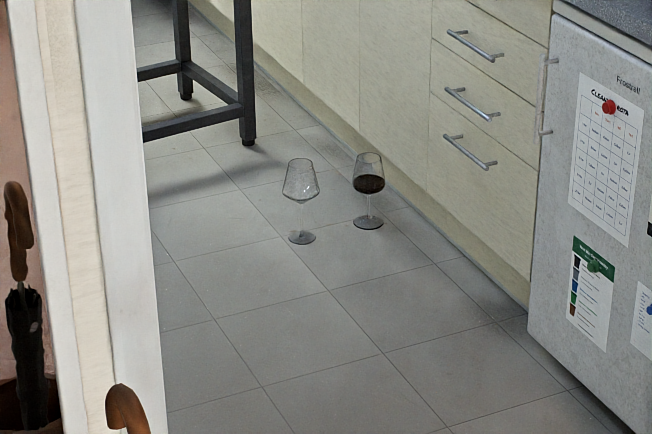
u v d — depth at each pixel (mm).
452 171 3219
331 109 4021
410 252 3408
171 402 2846
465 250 3389
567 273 2784
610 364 2704
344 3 3602
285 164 3871
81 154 1542
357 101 3663
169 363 2976
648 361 2573
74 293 1623
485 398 2848
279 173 3819
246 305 3189
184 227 3538
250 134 3963
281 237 3484
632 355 2621
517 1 2774
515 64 2836
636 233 2518
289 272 3325
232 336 3070
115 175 1556
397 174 3676
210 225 3546
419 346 3026
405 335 3067
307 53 3931
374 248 3428
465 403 2833
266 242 3461
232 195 3700
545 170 2777
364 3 3482
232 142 4009
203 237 3488
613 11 2400
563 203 2739
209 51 4682
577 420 2776
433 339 3051
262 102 4276
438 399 2846
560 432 2741
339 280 3288
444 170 3258
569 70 2611
